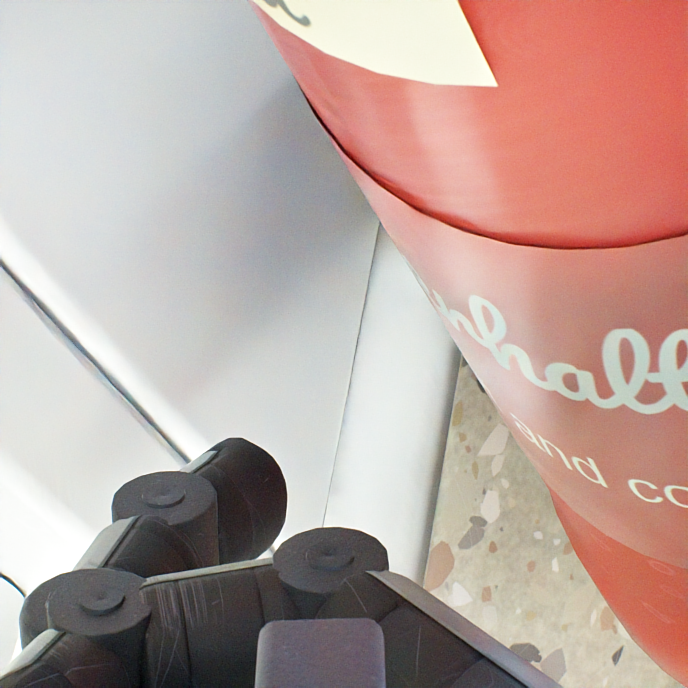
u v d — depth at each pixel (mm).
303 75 218
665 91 187
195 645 246
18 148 341
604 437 259
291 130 445
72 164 358
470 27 181
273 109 436
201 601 248
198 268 404
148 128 383
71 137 357
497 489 399
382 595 245
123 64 374
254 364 430
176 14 393
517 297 230
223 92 413
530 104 191
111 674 241
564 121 192
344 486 487
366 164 228
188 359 401
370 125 212
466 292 240
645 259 212
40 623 263
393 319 500
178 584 251
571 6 176
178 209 396
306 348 455
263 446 435
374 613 242
